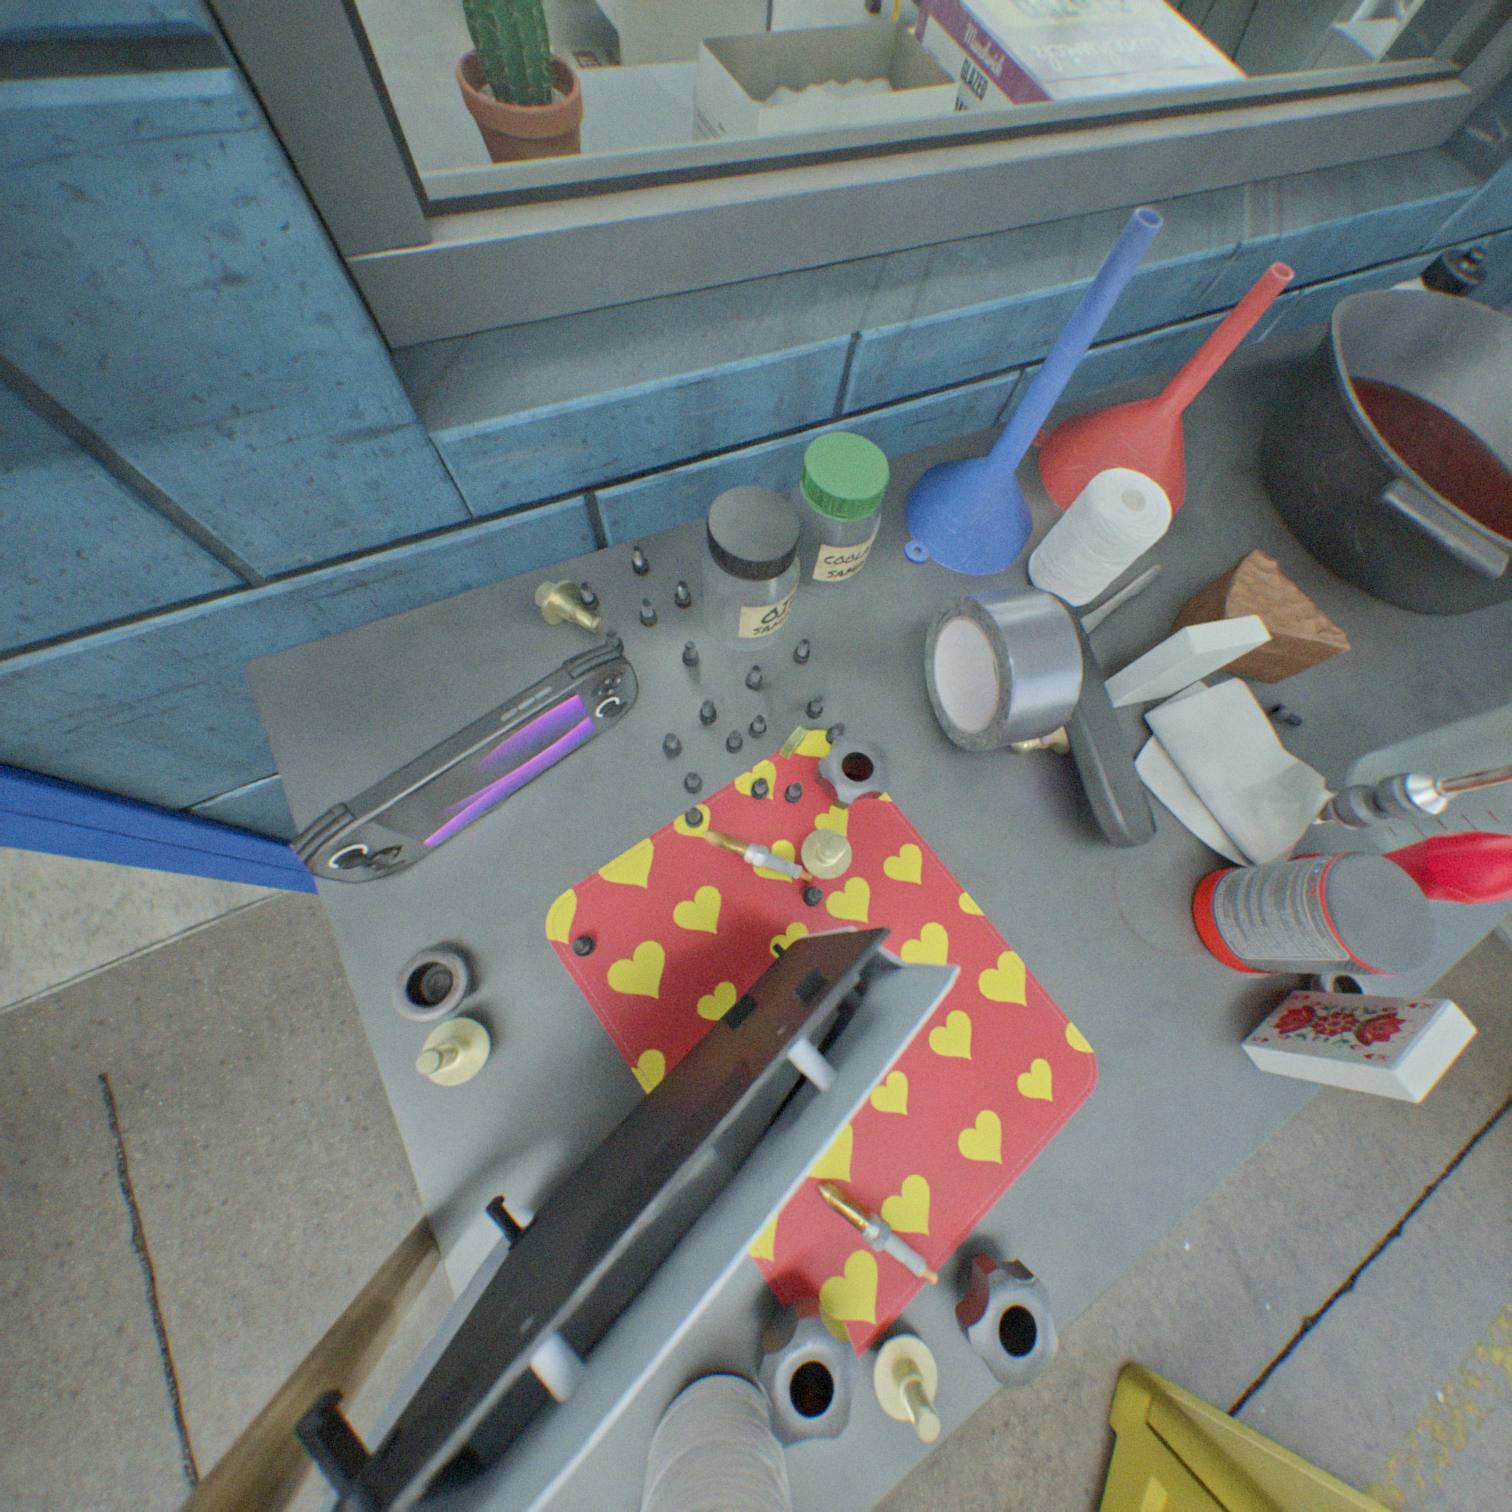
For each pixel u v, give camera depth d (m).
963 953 0.375
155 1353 0.876
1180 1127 0.363
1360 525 0.506
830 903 0.373
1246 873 0.388
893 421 0.472
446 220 0.295
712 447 0.402
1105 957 0.392
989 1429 0.999
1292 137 0.501
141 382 0.229
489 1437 0.150
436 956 0.317
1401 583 0.520
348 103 0.236
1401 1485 1.064
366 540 0.337
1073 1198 0.341
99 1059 0.980
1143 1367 1.046
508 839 0.358
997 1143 0.342
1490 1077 1.354
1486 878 0.327
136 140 0.179
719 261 0.361
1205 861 0.428
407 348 0.320
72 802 0.388
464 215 0.298
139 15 0.162
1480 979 1.435
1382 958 0.316
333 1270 0.937
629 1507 0.270
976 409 0.513
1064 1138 0.351
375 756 0.362
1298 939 0.341
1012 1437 1.000
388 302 0.299
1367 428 0.469
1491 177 0.598
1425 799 0.375
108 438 0.240
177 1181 0.944
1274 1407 1.073
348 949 0.326
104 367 0.221
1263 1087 0.379
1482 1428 1.114
